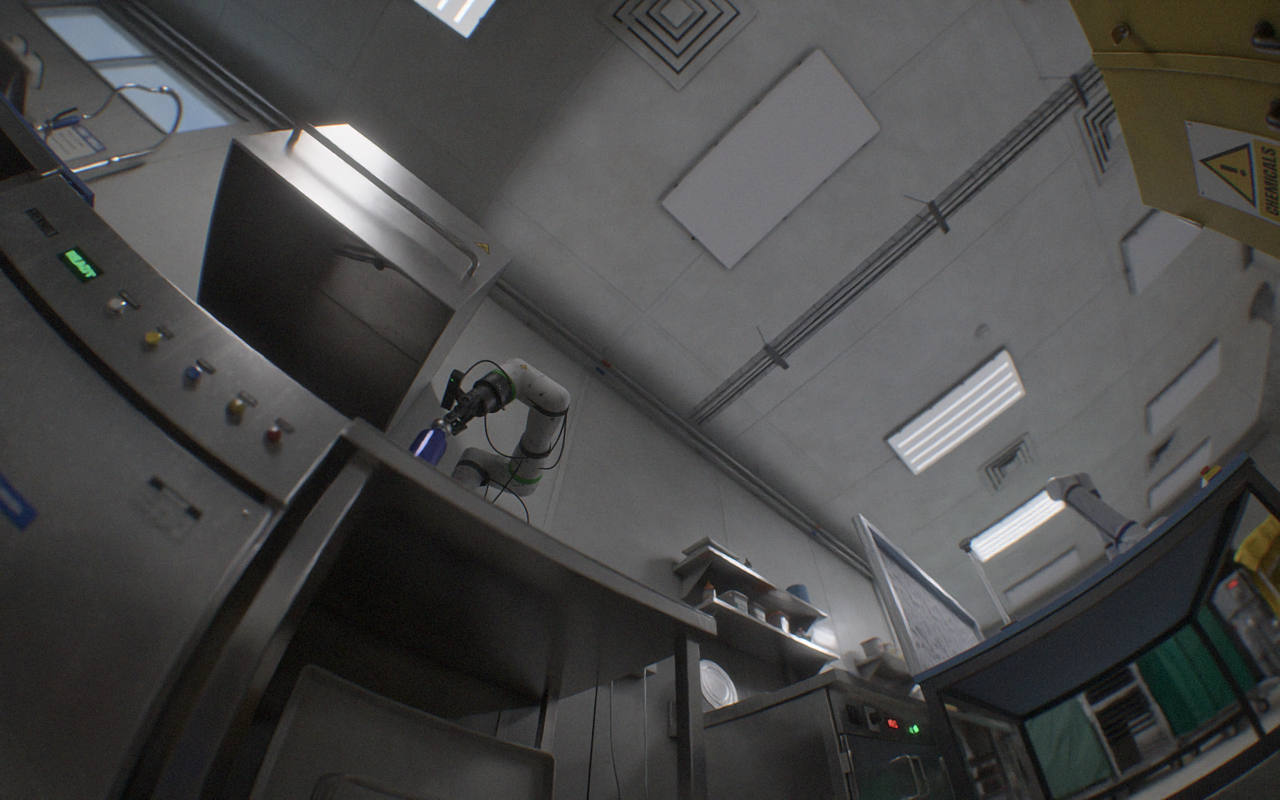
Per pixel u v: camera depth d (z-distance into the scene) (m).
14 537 0.163
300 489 0.496
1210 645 1.193
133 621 0.243
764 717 1.209
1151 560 0.805
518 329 2.437
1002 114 1.908
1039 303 2.606
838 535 4.034
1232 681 0.991
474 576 0.767
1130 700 2.051
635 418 2.784
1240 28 0.187
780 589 2.206
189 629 0.289
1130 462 3.629
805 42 1.805
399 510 0.662
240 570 0.377
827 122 1.978
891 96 1.935
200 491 0.374
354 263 1.362
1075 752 2.150
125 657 0.218
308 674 0.608
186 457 0.377
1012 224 2.296
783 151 2.080
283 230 1.157
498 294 2.411
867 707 1.180
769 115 1.973
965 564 4.501
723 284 2.612
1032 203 2.200
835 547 3.827
